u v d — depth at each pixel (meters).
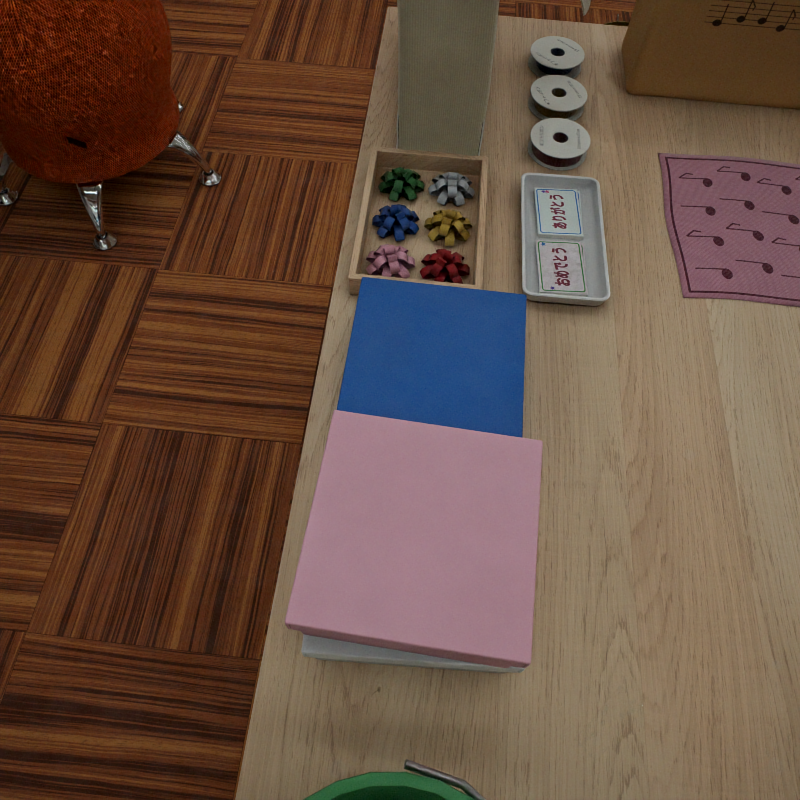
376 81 0.965
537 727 0.548
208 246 1.747
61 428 1.473
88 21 1.366
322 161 1.918
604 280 0.766
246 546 1.350
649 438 0.684
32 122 1.460
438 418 0.622
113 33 1.406
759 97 0.943
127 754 1.160
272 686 0.559
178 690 1.213
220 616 1.280
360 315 0.679
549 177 0.848
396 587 0.483
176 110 1.753
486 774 0.530
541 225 0.816
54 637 1.253
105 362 1.561
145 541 1.350
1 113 1.445
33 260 1.710
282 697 0.555
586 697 0.560
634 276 0.792
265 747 0.536
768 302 0.775
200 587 1.307
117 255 1.725
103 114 1.496
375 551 0.496
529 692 0.561
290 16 2.274
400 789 0.379
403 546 0.498
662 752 0.541
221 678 1.225
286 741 0.539
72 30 1.355
